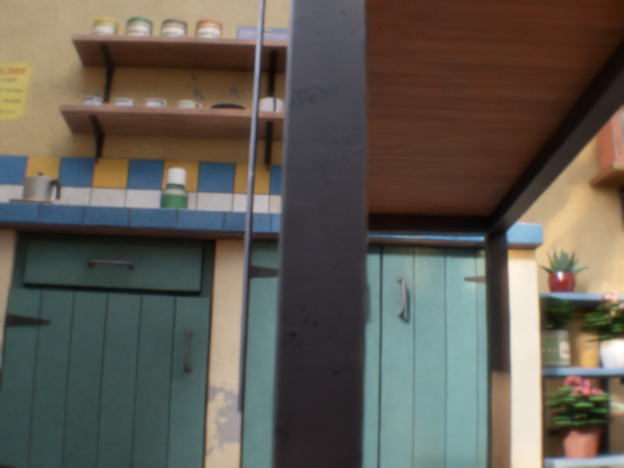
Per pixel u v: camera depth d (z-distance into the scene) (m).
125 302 1.891
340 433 0.310
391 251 1.980
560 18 0.710
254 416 1.833
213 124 2.468
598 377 2.205
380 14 0.722
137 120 2.442
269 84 2.658
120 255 1.940
